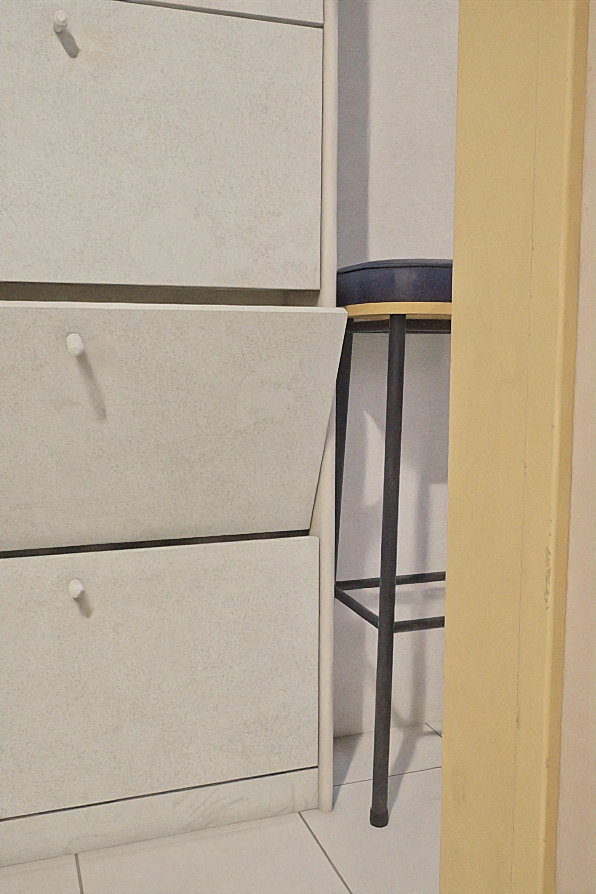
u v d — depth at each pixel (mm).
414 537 1441
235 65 1051
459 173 272
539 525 217
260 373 1043
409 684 1469
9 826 1068
